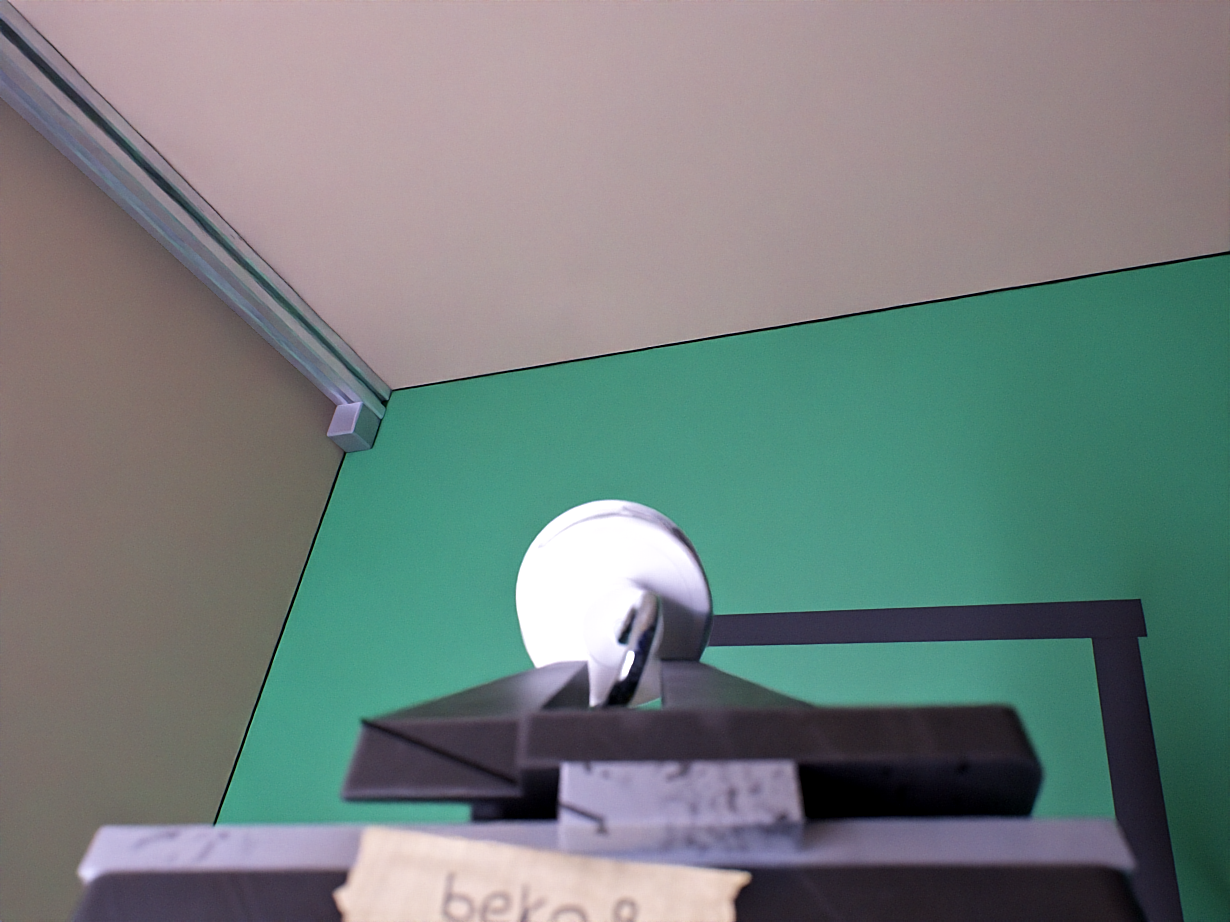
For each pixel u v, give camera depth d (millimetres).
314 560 689
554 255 597
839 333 599
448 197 567
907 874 83
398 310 670
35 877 488
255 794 593
